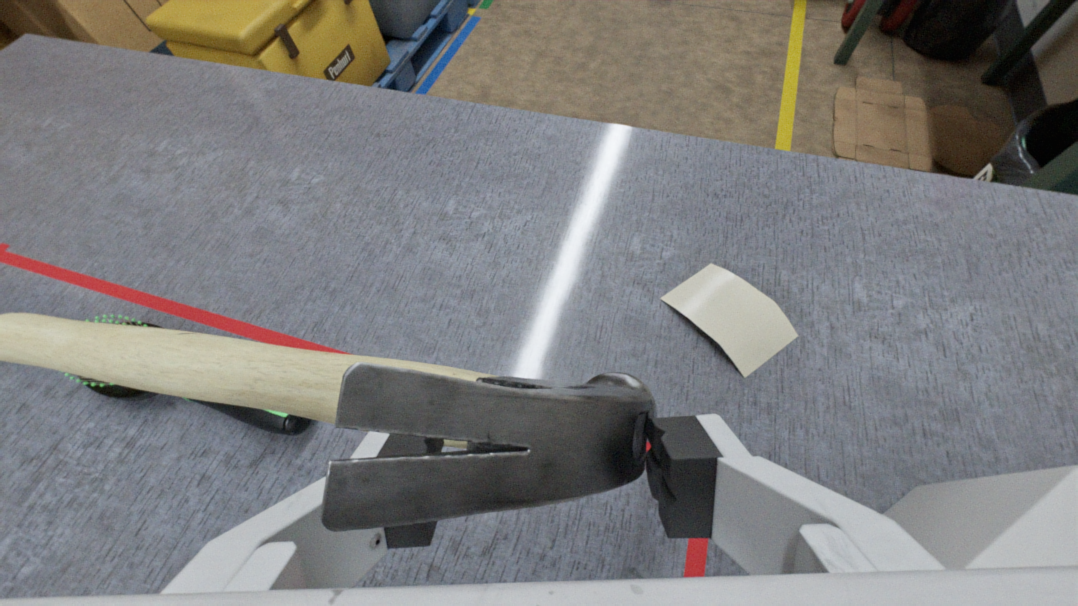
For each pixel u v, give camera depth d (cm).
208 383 13.0
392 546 8.1
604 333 34.6
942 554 19.2
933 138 144.9
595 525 28.0
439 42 190.7
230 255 41.0
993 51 166.6
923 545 20.8
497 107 49.2
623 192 41.7
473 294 37.2
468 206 42.1
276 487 30.4
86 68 58.6
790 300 35.0
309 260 40.1
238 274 39.8
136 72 57.4
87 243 42.9
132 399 32.6
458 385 6.5
